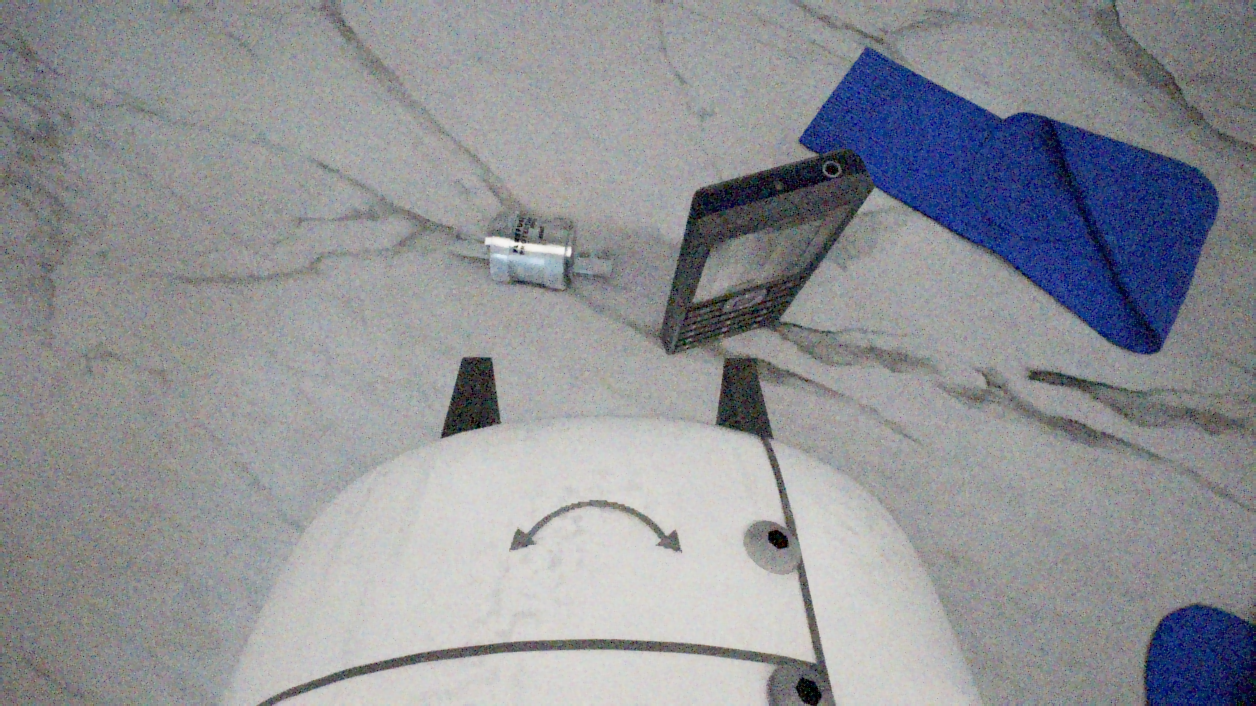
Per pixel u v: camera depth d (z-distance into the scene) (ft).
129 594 0.831
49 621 0.819
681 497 0.202
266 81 1.043
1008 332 0.963
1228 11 1.137
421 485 0.216
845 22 1.108
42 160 0.993
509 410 0.909
